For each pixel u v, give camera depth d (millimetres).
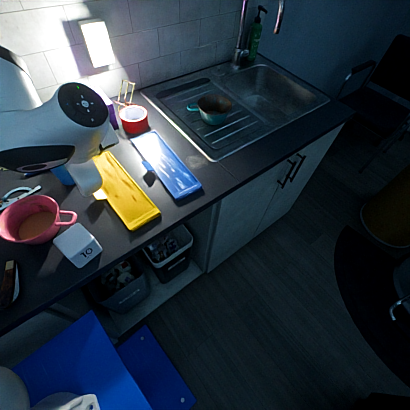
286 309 1434
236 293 1463
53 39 714
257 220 1308
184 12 903
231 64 1159
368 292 1526
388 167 2223
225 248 1278
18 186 678
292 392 1209
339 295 1509
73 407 457
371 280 1573
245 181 771
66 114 334
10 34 649
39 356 545
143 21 835
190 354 1265
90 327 585
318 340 1354
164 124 884
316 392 1217
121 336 1285
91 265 570
